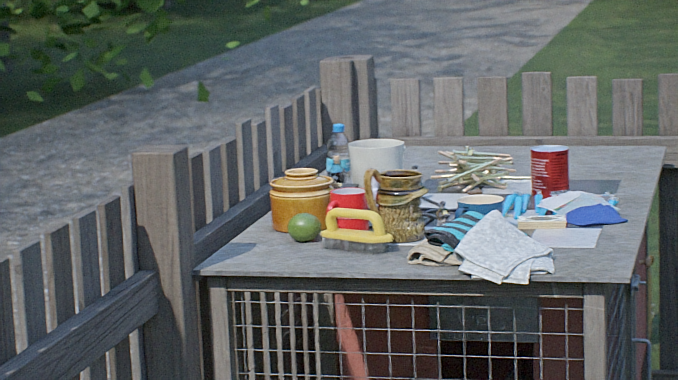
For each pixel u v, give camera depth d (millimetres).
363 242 3368
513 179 4077
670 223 4607
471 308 4092
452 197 3887
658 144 4534
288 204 3570
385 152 3853
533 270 3140
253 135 4045
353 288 3254
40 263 2801
